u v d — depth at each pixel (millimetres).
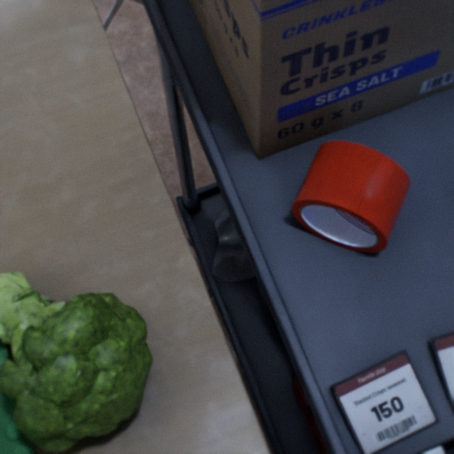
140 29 2055
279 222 983
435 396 917
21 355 766
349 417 899
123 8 2074
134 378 785
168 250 922
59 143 964
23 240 929
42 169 954
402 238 974
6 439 858
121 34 2051
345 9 799
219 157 995
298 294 956
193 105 1016
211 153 997
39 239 929
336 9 794
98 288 910
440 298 951
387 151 1008
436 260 965
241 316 1658
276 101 902
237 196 979
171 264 917
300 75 874
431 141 1011
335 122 995
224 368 880
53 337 747
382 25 848
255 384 1603
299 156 1008
